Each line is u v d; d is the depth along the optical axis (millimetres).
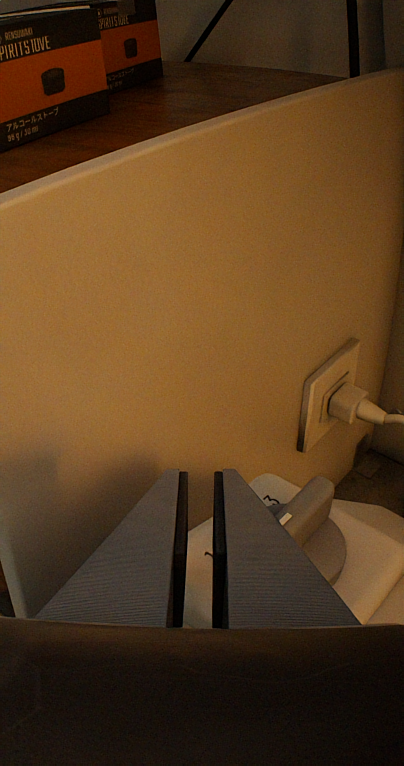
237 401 350
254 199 293
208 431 341
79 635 54
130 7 385
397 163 391
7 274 218
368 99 336
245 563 113
